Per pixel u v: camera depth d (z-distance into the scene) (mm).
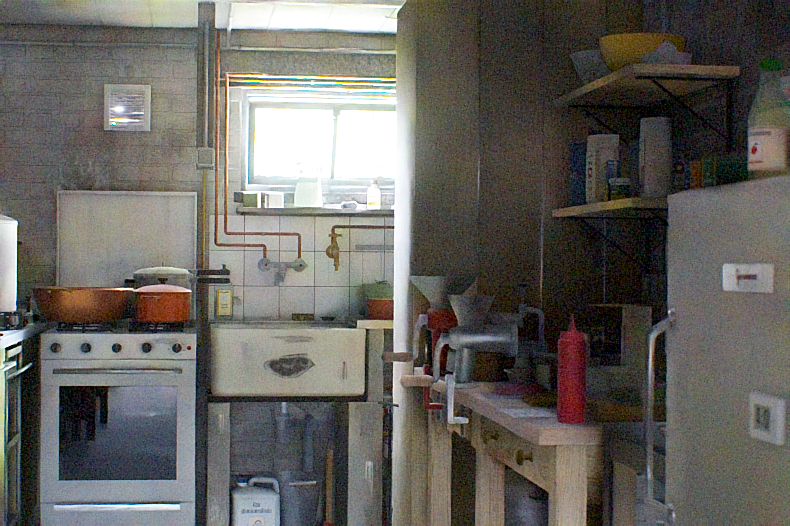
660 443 2419
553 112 4409
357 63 6570
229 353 5897
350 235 6560
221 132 6501
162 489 5850
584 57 4152
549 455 2826
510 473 4173
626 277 4438
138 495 5838
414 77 4374
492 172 4385
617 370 3329
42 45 6396
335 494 6522
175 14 6126
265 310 6512
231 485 6505
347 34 6573
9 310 5471
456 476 4371
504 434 3267
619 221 4435
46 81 6400
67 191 6370
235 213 6506
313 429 6205
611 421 2839
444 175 4366
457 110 4371
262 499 5949
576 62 4194
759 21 3492
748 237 1849
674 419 2130
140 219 6428
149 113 6426
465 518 4375
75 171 6415
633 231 4441
